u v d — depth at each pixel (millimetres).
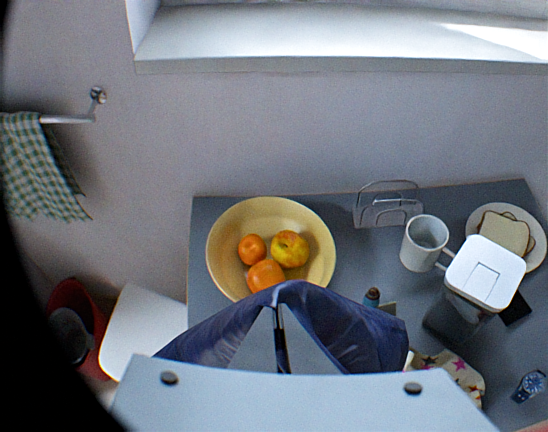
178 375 81
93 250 789
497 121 881
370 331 311
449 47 733
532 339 692
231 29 625
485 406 569
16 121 400
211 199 751
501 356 654
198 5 660
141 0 525
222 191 786
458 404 101
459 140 887
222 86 620
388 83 726
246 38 615
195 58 550
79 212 582
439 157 907
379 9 784
